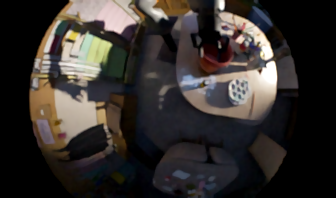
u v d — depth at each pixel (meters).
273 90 0.221
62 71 0.349
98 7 0.334
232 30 0.334
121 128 1.150
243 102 0.372
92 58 0.733
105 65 0.995
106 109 1.247
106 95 1.250
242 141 0.881
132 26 1.184
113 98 1.277
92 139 0.866
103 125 1.183
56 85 0.330
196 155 0.601
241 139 0.894
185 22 0.469
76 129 0.663
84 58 0.615
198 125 1.197
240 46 0.267
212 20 0.111
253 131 0.786
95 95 1.022
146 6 0.329
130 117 1.429
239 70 0.373
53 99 0.288
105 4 0.391
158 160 1.184
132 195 1.396
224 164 0.441
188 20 0.457
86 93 0.850
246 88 0.346
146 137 1.530
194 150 0.684
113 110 1.129
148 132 1.534
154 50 1.380
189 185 0.518
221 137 1.055
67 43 0.302
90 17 0.356
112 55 1.058
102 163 0.952
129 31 1.180
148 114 1.501
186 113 1.257
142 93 1.518
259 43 0.166
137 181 1.983
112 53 1.044
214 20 0.109
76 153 0.498
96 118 1.072
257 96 0.321
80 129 0.738
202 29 0.152
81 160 0.548
